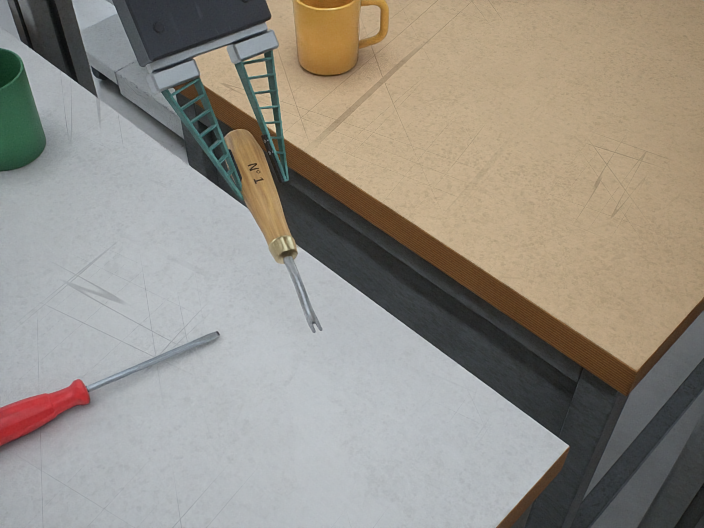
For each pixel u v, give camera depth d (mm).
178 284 794
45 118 958
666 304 781
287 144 938
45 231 839
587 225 849
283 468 668
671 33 1079
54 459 672
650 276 804
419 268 904
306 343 749
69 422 694
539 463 672
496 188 884
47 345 746
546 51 1051
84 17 2479
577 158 917
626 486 1489
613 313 774
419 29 1082
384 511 644
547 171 903
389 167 906
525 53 1048
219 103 997
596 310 776
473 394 715
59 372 727
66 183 886
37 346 745
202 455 675
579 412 841
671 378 1642
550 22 1095
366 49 1052
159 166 905
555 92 995
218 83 1004
